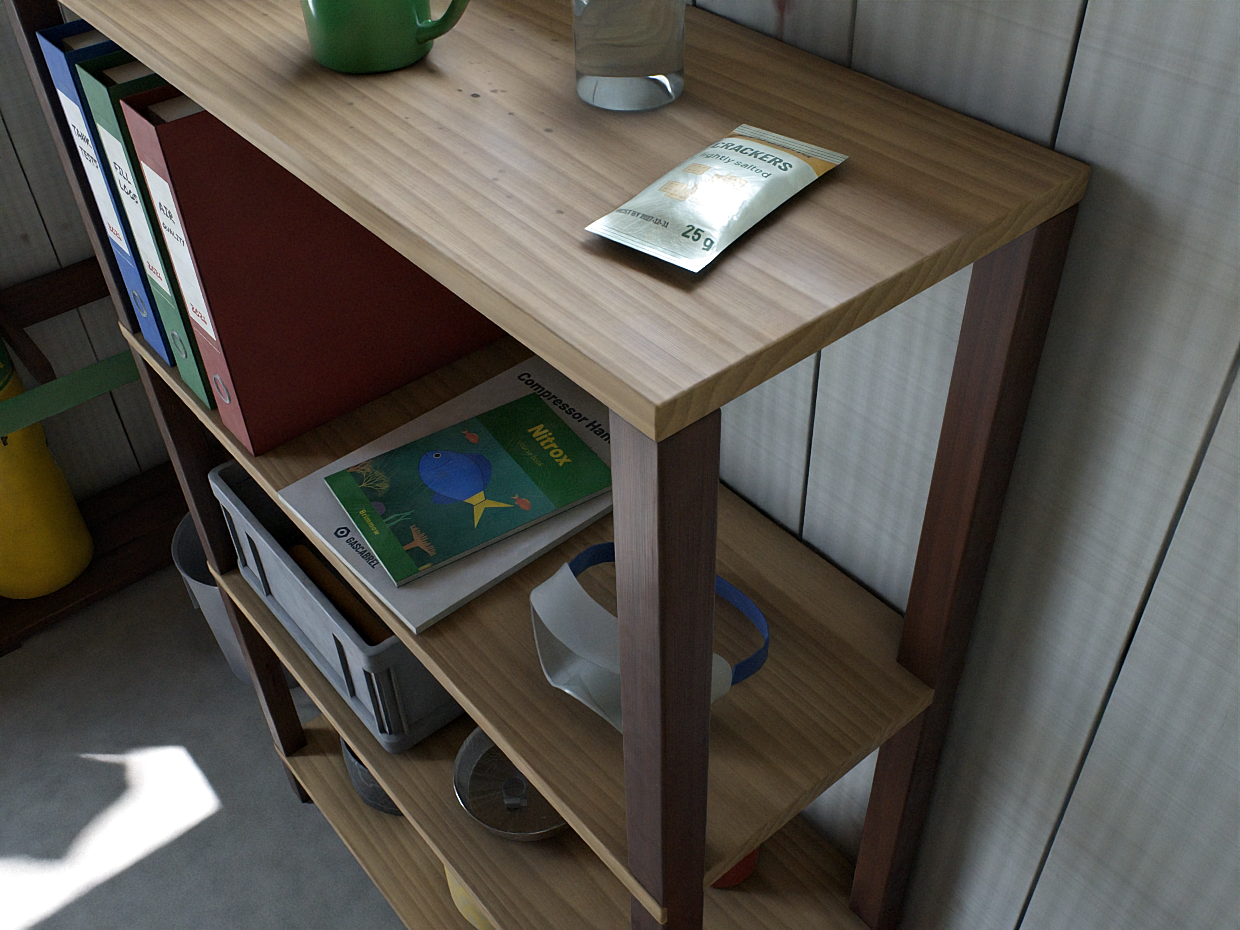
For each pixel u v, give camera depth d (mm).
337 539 983
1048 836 908
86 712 1935
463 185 618
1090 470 716
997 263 644
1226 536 663
